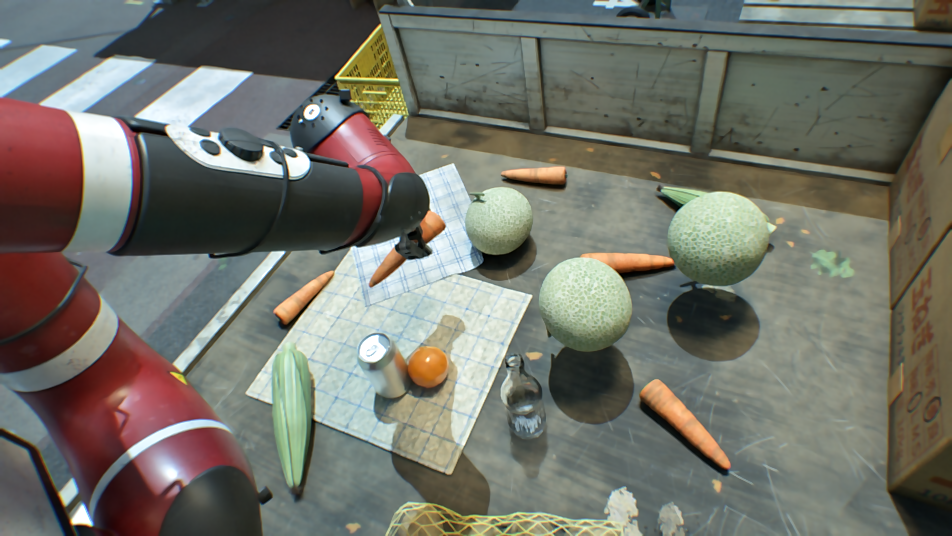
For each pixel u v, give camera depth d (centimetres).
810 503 71.7
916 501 69.9
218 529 47.0
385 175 51.9
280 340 104.2
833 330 87.3
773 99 104.4
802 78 99.3
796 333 88.0
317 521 80.4
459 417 87.3
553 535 68.7
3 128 28.1
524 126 135.6
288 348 94.7
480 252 108.3
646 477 77.1
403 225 54.6
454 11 121.2
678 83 110.4
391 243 116.8
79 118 31.9
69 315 48.7
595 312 75.0
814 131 105.6
